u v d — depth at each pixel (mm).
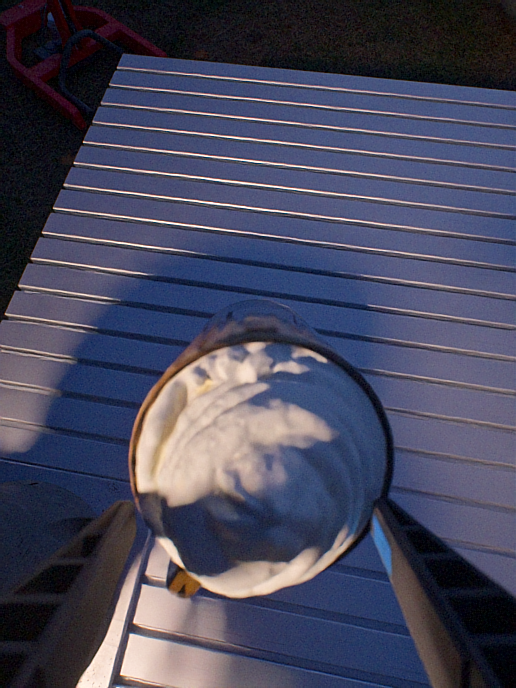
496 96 874
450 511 581
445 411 632
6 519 433
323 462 111
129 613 537
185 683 515
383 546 118
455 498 596
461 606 89
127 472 609
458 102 874
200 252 746
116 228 770
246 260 740
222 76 914
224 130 854
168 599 548
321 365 130
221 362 125
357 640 528
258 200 787
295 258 738
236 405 111
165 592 552
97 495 585
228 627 536
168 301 711
